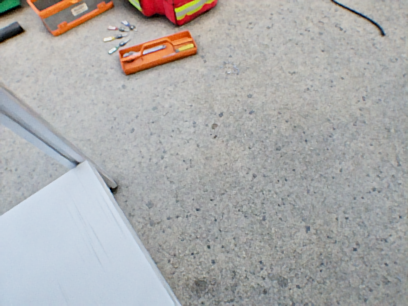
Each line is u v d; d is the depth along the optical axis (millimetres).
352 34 1044
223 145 847
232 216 739
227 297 645
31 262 494
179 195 779
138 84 995
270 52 1028
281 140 842
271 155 819
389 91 903
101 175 684
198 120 899
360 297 625
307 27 1081
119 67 1045
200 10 1115
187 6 1056
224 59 1026
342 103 893
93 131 907
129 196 787
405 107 868
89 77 1030
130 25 1154
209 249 702
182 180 800
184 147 853
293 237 702
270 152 824
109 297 458
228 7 1176
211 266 682
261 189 770
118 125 912
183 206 762
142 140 877
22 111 401
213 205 758
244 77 976
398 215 710
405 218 705
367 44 1013
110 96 977
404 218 705
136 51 1073
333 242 689
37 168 854
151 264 494
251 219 732
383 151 800
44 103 983
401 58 969
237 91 947
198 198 770
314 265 666
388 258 663
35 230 523
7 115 394
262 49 1038
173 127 893
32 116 419
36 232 521
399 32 1032
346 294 632
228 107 916
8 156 883
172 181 801
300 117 878
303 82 947
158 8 1123
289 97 919
